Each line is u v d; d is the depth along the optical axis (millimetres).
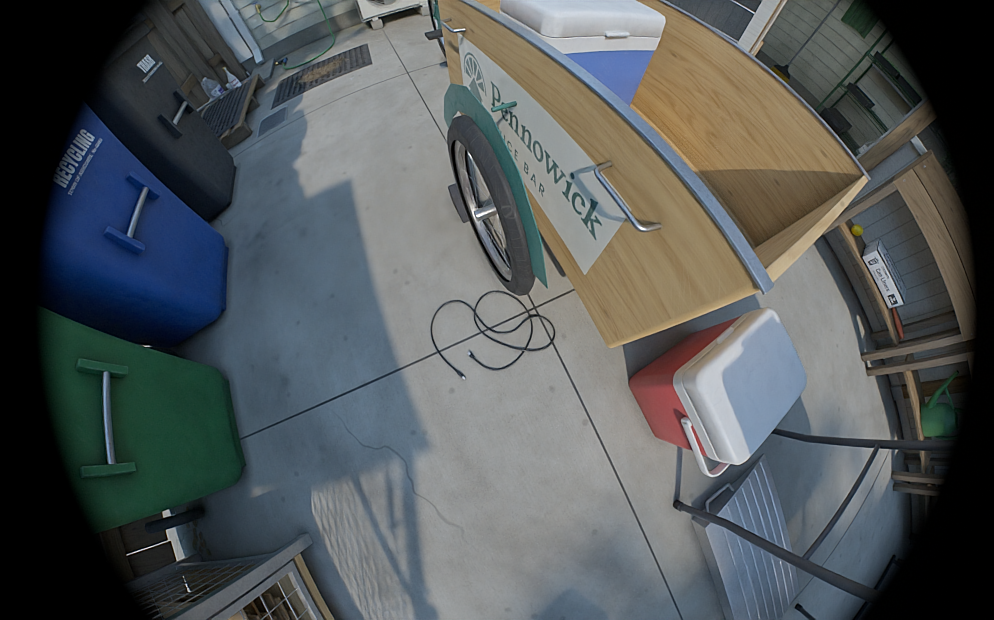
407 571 593
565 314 844
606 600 564
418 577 588
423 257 900
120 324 439
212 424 579
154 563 340
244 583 320
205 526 554
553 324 834
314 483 662
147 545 357
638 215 274
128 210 383
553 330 828
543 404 760
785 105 339
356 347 802
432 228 936
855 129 1203
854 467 623
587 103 254
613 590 575
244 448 675
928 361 417
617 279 375
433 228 936
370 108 1187
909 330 582
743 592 481
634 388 738
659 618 526
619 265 355
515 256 506
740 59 368
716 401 440
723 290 205
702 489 667
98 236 279
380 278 875
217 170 890
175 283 570
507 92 401
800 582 489
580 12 344
